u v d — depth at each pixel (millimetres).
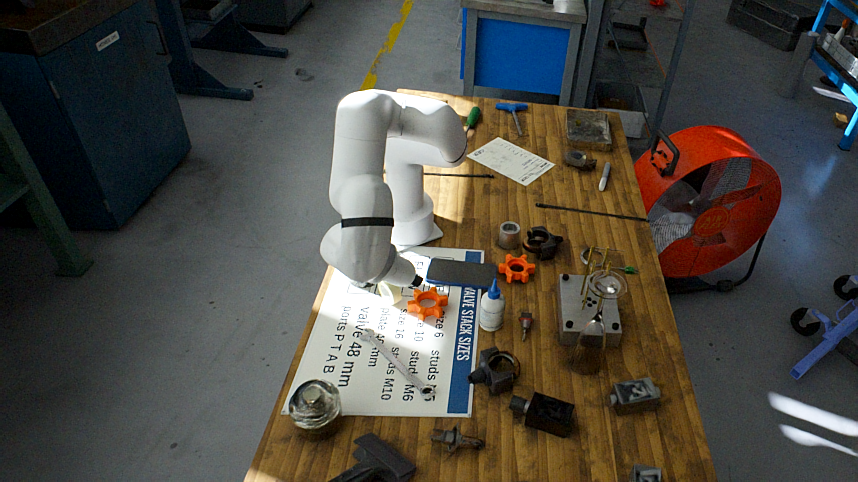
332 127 3143
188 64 3054
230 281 2182
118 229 2296
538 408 977
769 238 3003
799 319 2465
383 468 855
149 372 1838
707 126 2276
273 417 925
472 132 1732
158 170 2489
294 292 2193
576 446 974
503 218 1431
